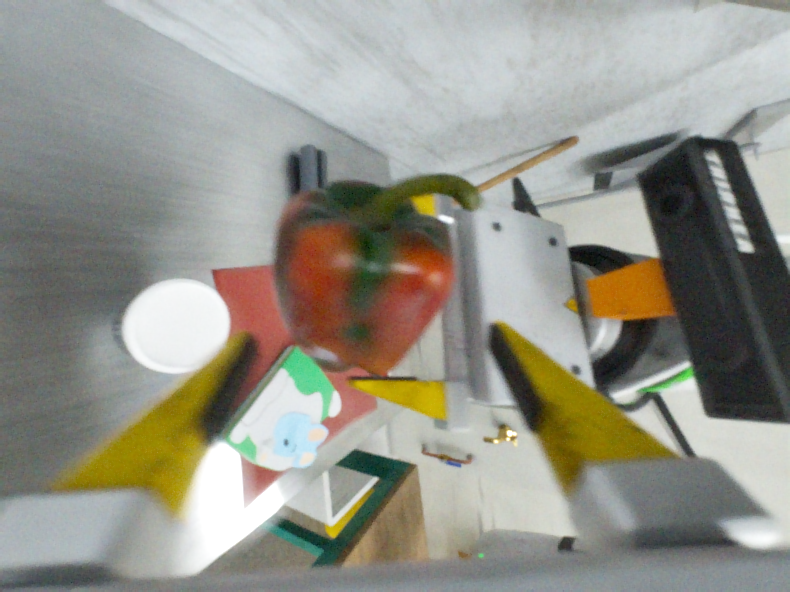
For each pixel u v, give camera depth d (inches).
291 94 19.24
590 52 18.03
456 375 6.59
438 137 26.96
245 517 15.59
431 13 14.37
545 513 56.11
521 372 3.08
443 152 30.25
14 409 9.68
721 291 5.12
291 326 4.78
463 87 20.20
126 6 12.65
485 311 6.39
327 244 3.91
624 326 7.48
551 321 7.13
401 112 22.45
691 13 15.85
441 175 4.44
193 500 13.68
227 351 3.39
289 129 19.85
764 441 41.31
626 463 2.15
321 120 22.50
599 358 7.91
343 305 4.22
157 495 2.17
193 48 15.06
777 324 4.69
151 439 2.46
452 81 19.48
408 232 4.27
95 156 11.75
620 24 16.13
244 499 15.56
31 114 10.44
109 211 11.98
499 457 55.89
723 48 18.80
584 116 25.69
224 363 3.22
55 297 10.60
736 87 23.43
